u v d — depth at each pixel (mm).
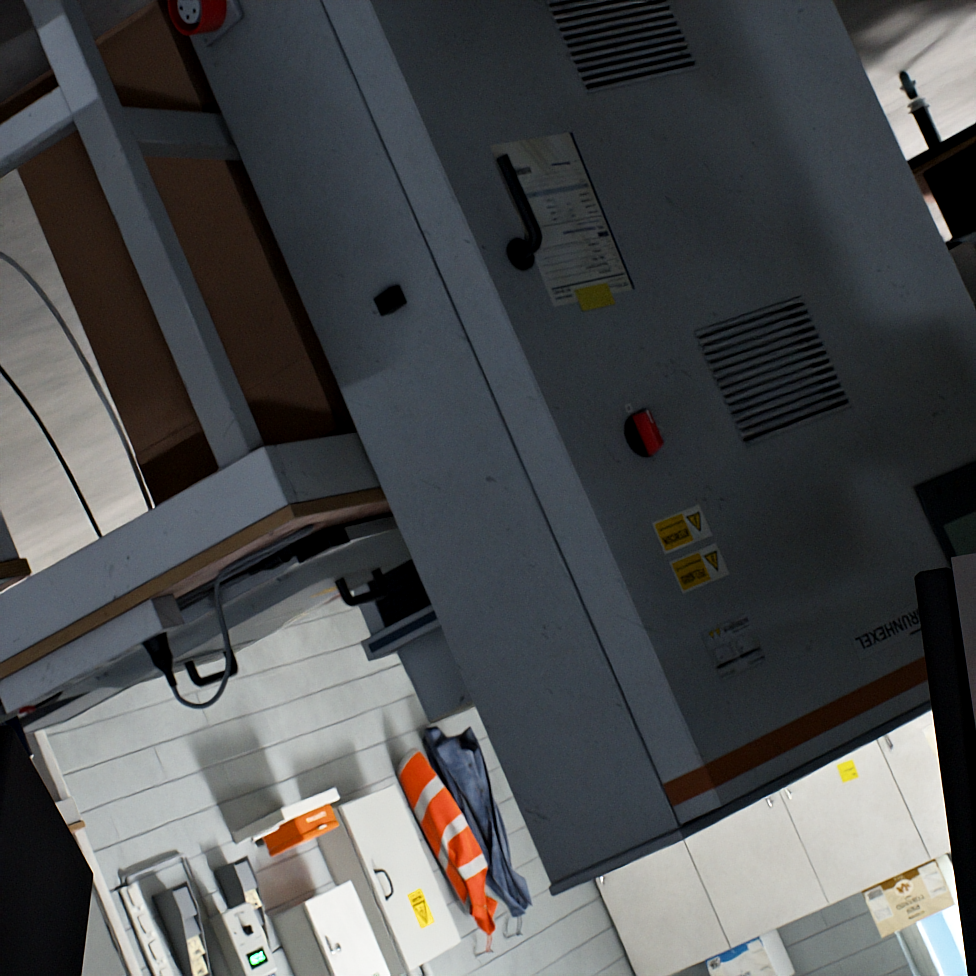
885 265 3894
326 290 3633
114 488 7887
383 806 10597
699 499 3498
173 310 3646
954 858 133
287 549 3771
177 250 3678
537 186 3530
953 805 134
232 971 9407
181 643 3964
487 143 3506
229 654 3706
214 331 3669
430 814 10995
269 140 3653
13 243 5026
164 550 3656
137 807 9488
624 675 3398
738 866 11893
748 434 3592
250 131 3675
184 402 4140
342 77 3533
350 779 10787
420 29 3509
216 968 9432
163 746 9781
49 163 4220
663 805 3393
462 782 11267
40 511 7701
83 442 7054
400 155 3490
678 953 12019
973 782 135
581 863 3513
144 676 4027
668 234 3646
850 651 3561
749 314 3680
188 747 9914
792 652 3497
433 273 3488
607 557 3379
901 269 3912
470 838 11018
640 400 3500
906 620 3647
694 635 3405
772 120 3862
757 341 3669
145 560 3668
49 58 3707
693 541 3464
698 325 3616
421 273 3503
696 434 3539
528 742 3537
